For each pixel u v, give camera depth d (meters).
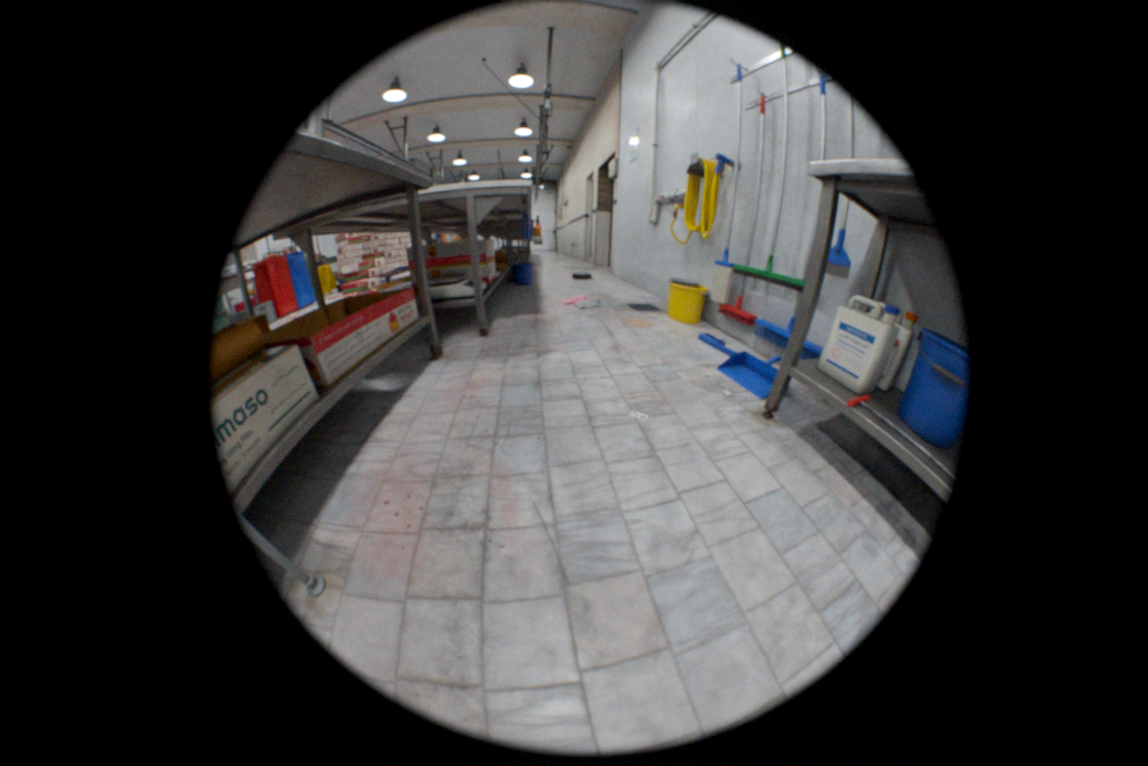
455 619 0.308
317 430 0.654
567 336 1.483
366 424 0.720
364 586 0.311
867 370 0.532
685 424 0.808
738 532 0.469
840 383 0.628
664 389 0.998
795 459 0.647
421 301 1.054
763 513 0.503
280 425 0.344
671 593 0.371
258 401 0.290
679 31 1.195
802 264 1.023
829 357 0.659
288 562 0.225
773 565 0.389
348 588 0.295
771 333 1.233
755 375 1.123
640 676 0.249
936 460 0.290
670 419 0.830
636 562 0.428
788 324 1.109
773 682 0.197
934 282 0.436
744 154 1.185
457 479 0.581
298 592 0.239
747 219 1.318
